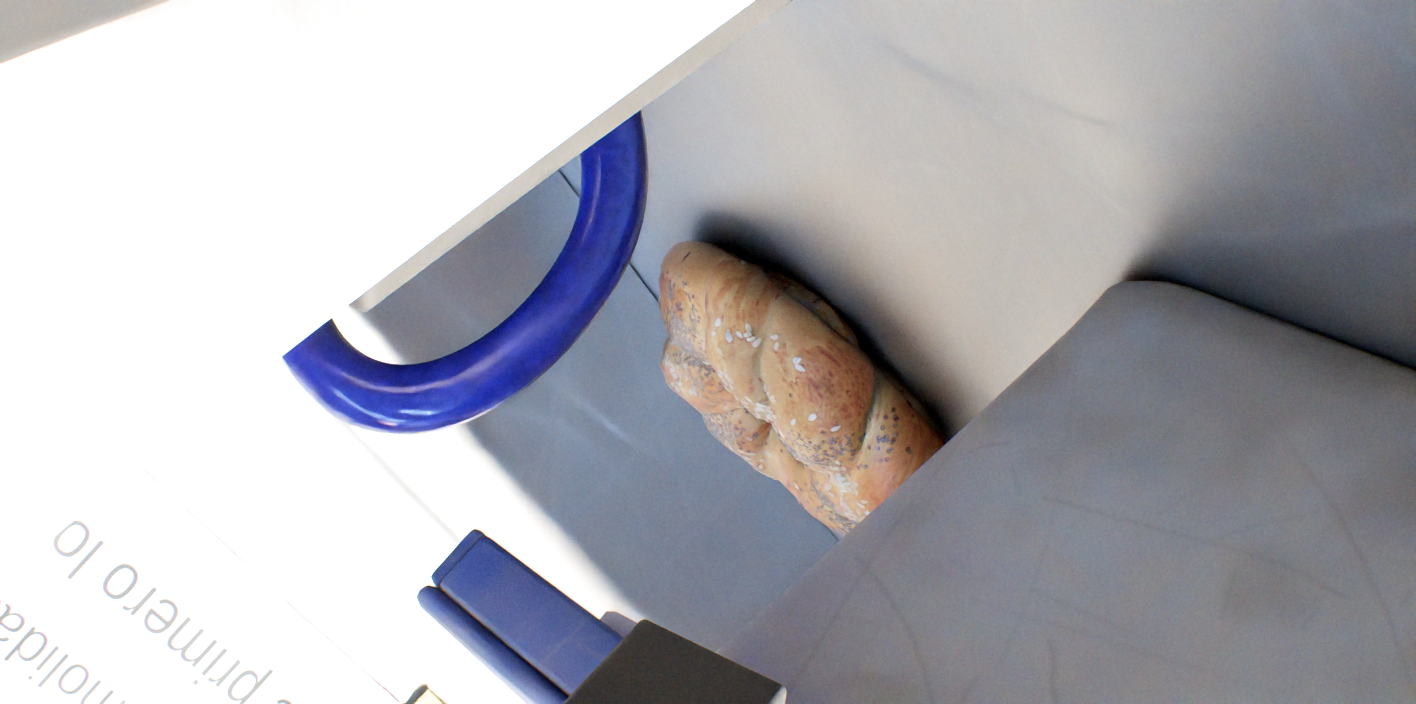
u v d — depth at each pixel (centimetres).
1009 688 22.7
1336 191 21.8
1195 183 24.4
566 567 52.3
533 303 27.5
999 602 23.8
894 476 40.5
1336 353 24.3
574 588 52.7
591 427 51.2
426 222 5.1
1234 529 22.9
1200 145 23.5
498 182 5.3
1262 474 23.3
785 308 39.6
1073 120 25.6
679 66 6.3
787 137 34.3
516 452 49.8
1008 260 31.3
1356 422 23.2
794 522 57.7
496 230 47.0
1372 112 19.9
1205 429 24.4
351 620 50.8
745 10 6.5
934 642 23.8
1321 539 22.1
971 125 28.2
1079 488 24.7
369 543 50.4
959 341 36.4
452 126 5.0
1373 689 20.1
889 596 24.8
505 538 50.5
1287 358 24.6
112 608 45.5
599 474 51.9
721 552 56.1
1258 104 21.7
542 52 5.3
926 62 27.6
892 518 26.2
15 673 44.2
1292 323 25.4
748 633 26.0
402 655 52.4
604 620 25.9
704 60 6.4
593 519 52.3
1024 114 26.6
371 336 45.6
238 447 46.7
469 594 25.9
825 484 42.3
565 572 52.3
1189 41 21.7
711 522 55.4
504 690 55.3
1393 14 18.2
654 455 53.0
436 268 46.2
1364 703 20.0
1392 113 19.6
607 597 53.7
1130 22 22.4
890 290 36.9
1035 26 24.3
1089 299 30.1
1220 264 25.7
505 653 24.7
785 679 24.5
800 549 58.3
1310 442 23.3
